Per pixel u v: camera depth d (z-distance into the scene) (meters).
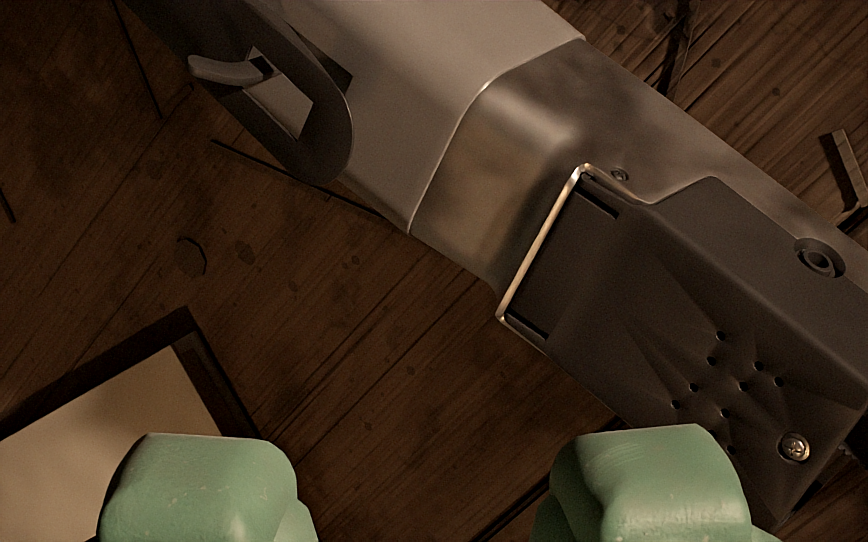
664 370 0.324
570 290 0.329
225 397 0.445
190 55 0.331
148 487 0.165
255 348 0.436
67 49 0.438
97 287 0.461
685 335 0.319
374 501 0.432
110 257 0.454
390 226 0.399
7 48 0.449
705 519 0.164
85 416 0.465
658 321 0.322
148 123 0.431
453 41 0.330
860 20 0.323
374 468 0.428
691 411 0.324
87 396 0.462
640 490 0.164
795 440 0.314
